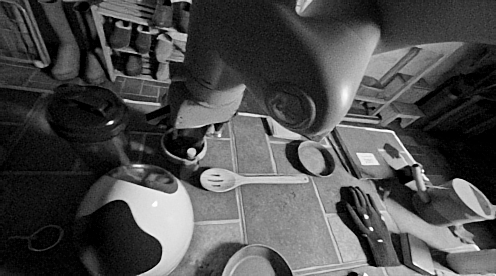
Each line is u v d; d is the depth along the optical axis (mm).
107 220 190
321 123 136
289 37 120
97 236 195
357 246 494
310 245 459
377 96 1911
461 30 147
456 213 550
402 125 2167
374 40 158
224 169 489
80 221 204
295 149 623
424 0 147
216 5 127
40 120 441
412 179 649
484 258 487
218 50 156
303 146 635
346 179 615
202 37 155
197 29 153
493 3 124
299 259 434
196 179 470
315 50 118
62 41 1196
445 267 537
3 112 429
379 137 805
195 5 142
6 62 1196
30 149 403
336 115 130
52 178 385
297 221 484
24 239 326
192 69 194
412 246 513
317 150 645
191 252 381
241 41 133
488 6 127
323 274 431
